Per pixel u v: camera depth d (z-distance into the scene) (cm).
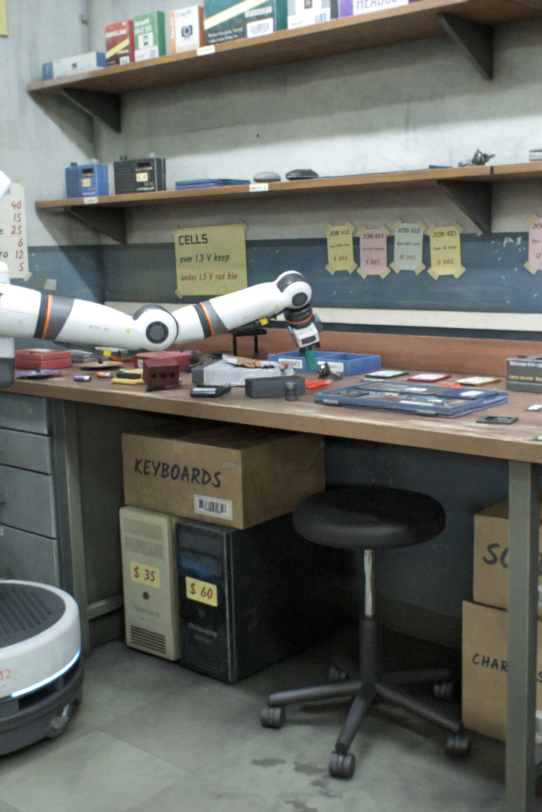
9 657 203.0
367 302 264.7
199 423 270.8
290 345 281.5
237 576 240.2
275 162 278.9
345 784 197.3
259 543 245.2
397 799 191.5
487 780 197.4
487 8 211.5
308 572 260.8
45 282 318.4
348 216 264.9
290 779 199.6
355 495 219.9
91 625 267.3
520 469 166.8
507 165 203.5
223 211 294.7
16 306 191.8
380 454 268.9
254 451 238.5
